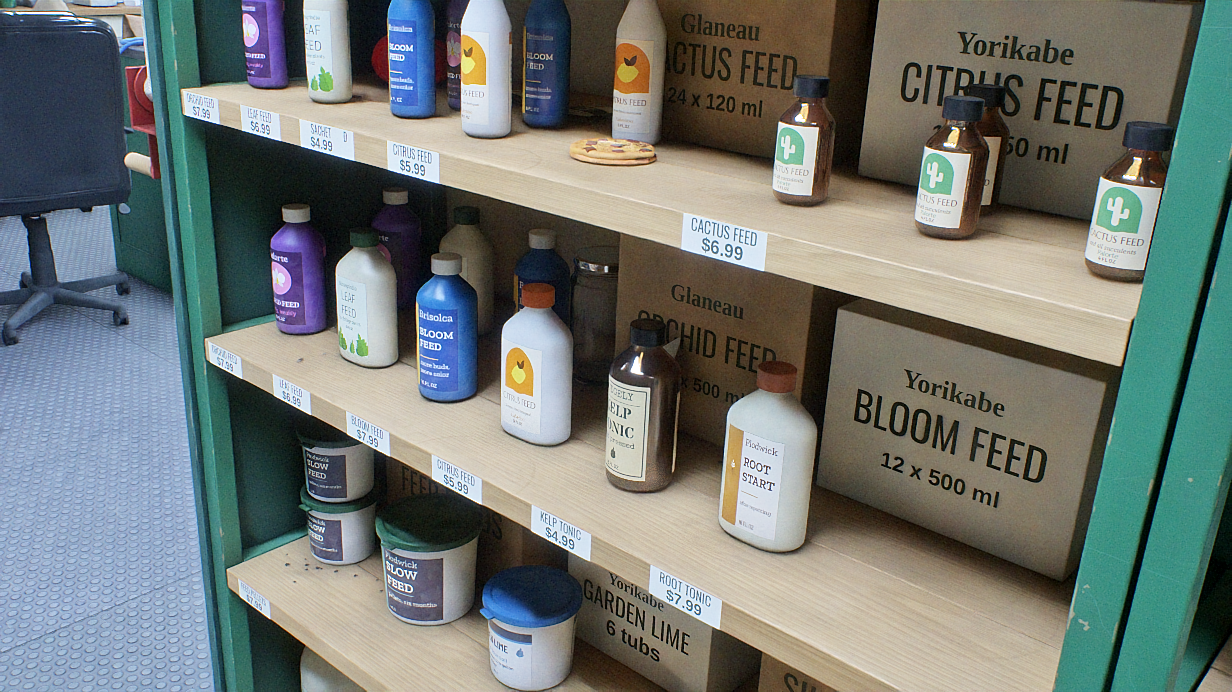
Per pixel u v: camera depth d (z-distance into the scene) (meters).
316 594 1.555
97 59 3.525
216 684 1.706
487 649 1.455
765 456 0.993
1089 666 0.736
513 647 1.351
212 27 1.409
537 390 1.188
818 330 1.139
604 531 1.050
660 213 0.894
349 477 1.577
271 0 1.349
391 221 1.573
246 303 1.555
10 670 2.137
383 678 1.390
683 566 0.998
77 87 3.532
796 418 0.986
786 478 0.993
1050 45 0.892
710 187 0.964
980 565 1.021
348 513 1.592
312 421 1.607
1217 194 0.616
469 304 1.281
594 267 1.321
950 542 1.058
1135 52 0.851
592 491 1.124
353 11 1.558
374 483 1.651
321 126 1.179
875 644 0.900
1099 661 0.730
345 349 1.415
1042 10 0.890
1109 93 0.871
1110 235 0.732
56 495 2.778
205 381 1.502
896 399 1.067
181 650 2.218
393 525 1.485
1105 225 0.734
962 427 1.027
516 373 1.199
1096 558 0.714
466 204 1.715
